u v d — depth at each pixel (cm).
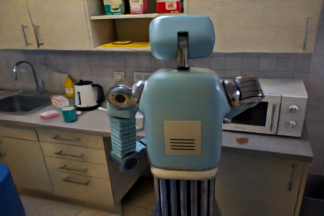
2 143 205.7
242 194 154.8
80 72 225.0
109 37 190.3
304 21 131.7
